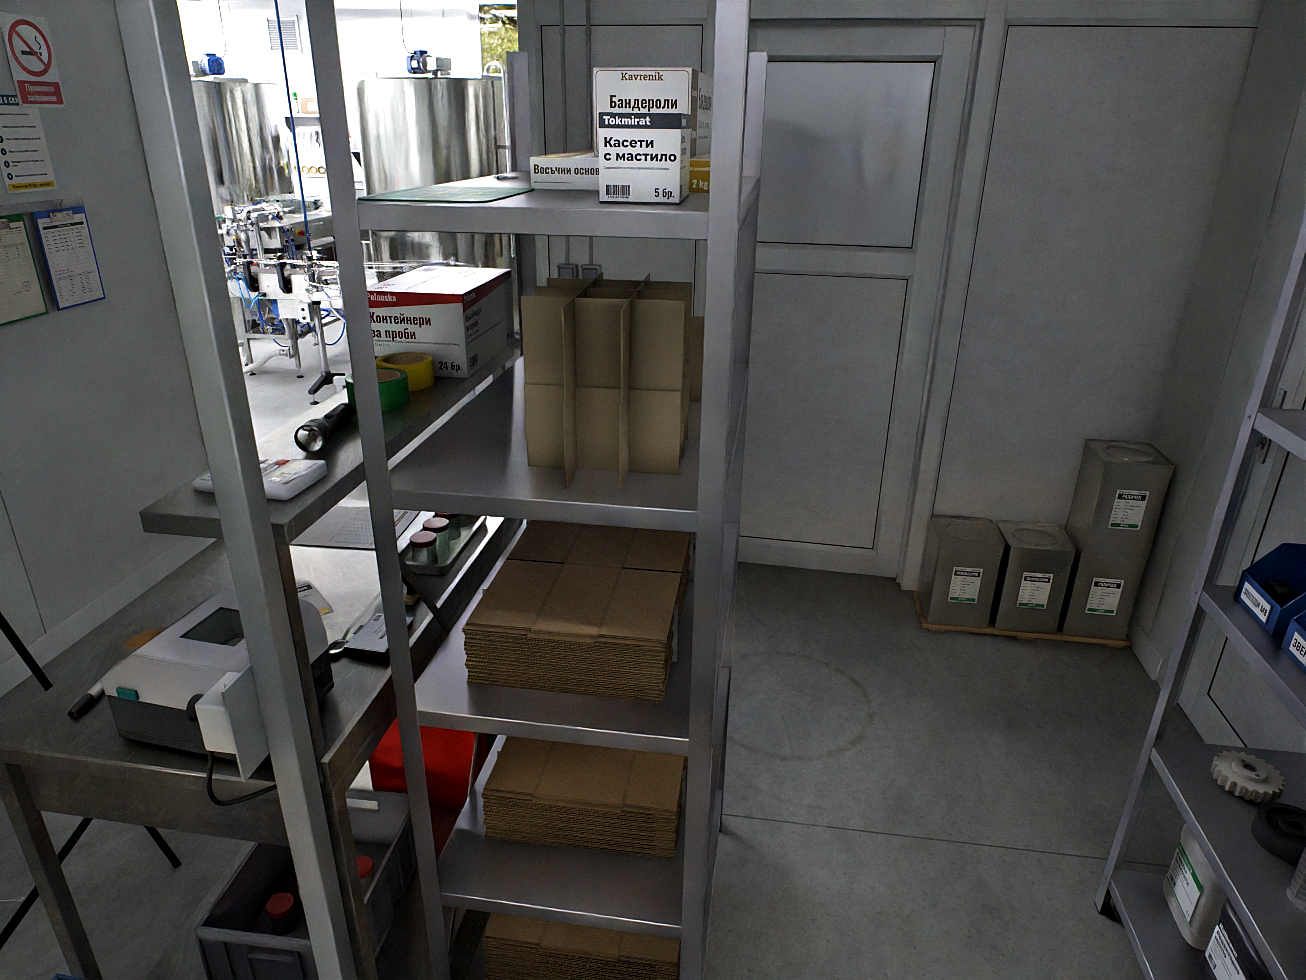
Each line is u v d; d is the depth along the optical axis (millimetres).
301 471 1138
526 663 1371
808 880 2170
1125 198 2861
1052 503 3320
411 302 1586
